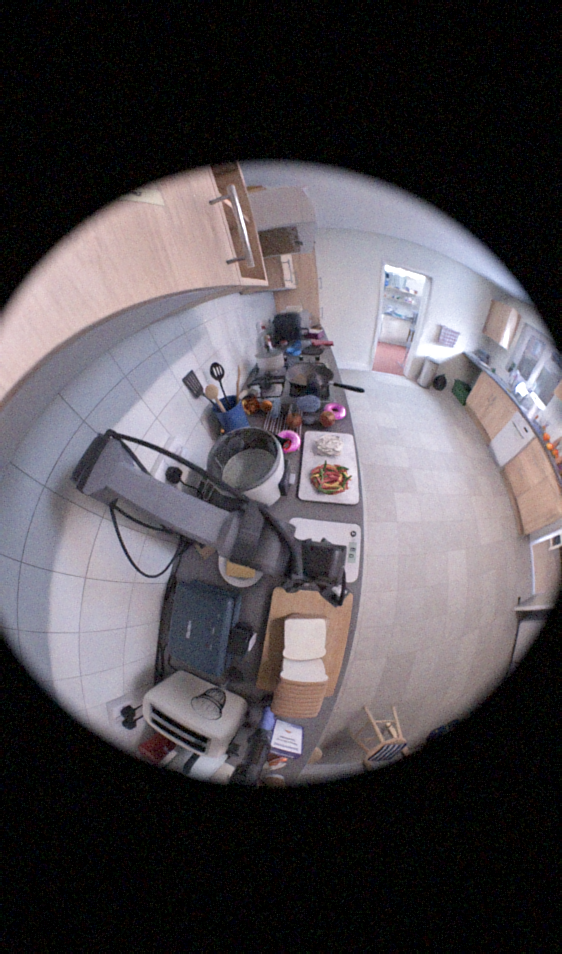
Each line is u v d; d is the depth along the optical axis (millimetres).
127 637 226
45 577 92
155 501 149
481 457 1209
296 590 309
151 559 389
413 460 1449
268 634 319
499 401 837
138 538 353
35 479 108
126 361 261
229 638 281
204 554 476
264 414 778
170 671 257
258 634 336
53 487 145
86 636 120
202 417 620
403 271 1393
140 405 338
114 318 60
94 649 118
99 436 159
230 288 205
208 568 458
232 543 147
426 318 1214
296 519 483
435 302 916
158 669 255
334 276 1243
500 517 774
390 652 632
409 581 911
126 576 293
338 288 1394
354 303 1529
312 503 518
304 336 1360
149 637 298
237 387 564
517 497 629
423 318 1255
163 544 445
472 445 1333
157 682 219
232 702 178
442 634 531
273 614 349
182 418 509
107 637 170
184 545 503
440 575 832
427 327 1335
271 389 879
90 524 222
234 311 686
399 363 2564
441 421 1640
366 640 756
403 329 2777
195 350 496
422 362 1890
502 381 770
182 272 81
